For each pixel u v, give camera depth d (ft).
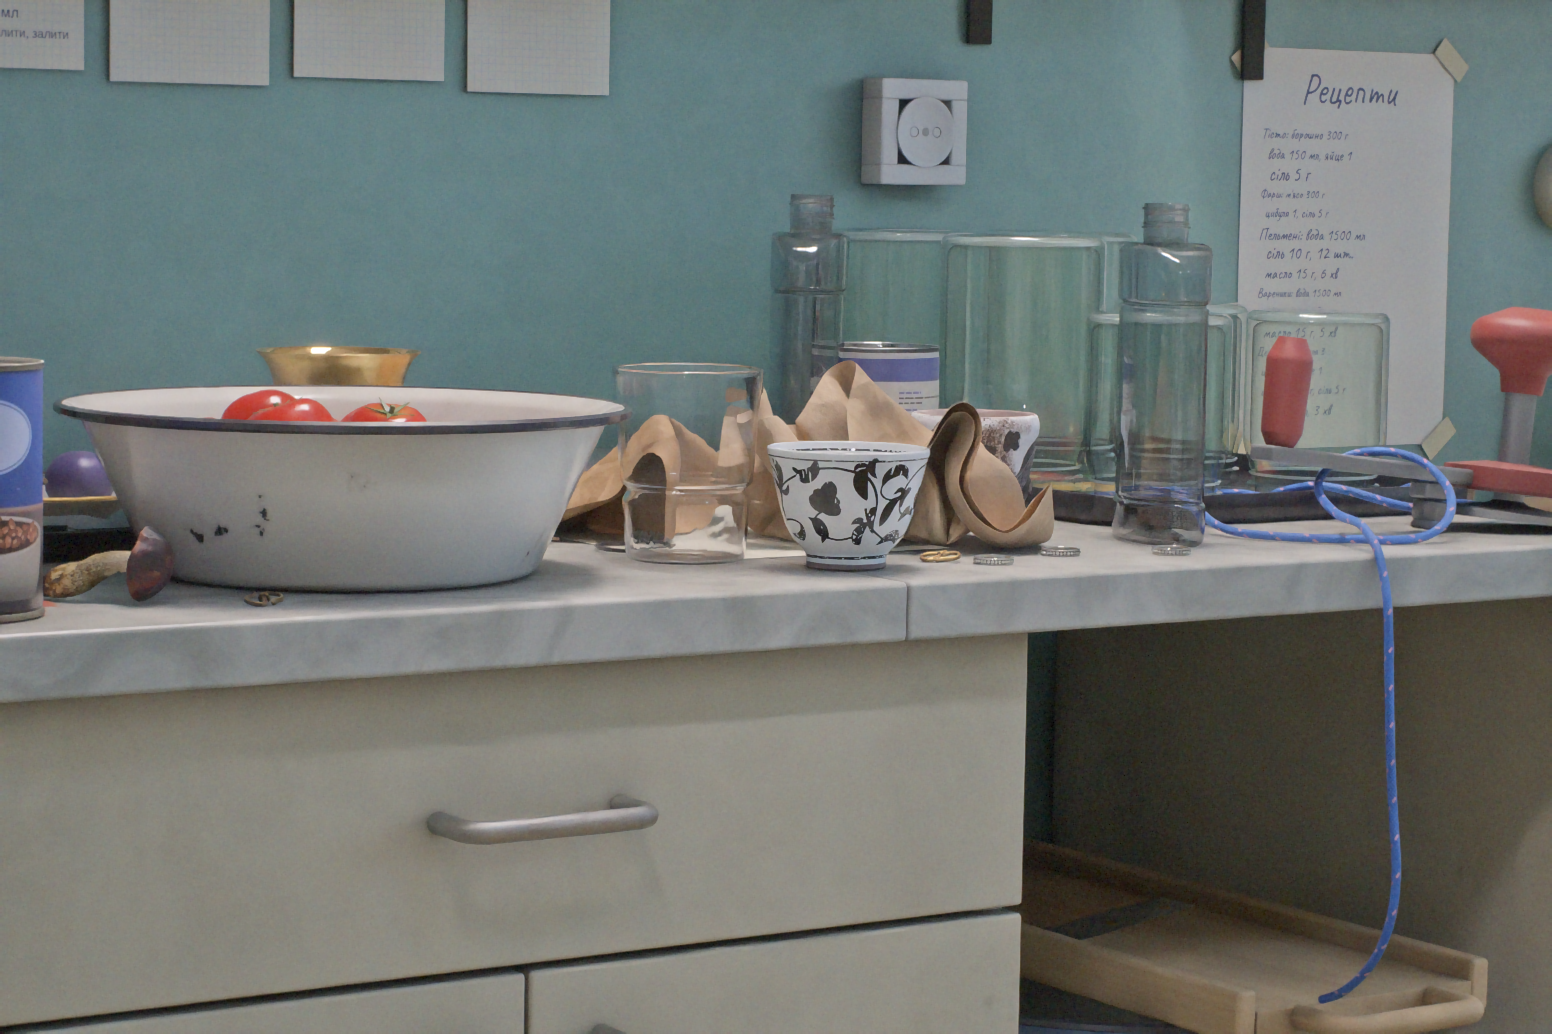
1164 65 8.787
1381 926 7.822
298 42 7.522
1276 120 8.991
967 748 6.278
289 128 7.541
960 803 6.280
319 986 5.634
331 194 7.607
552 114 7.878
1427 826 7.695
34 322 7.274
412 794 5.693
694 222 8.099
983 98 8.502
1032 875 7.999
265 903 5.570
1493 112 9.391
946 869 6.276
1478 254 9.406
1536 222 9.508
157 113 7.379
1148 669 8.435
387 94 7.658
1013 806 6.344
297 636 5.457
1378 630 7.796
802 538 6.213
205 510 5.728
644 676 5.907
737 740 6.017
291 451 5.629
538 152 7.867
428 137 7.719
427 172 7.725
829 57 8.257
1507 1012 7.521
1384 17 9.159
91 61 7.292
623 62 7.964
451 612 5.598
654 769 5.933
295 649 5.457
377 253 7.677
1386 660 6.592
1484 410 9.465
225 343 7.505
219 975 5.538
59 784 5.368
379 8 7.616
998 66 8.518
